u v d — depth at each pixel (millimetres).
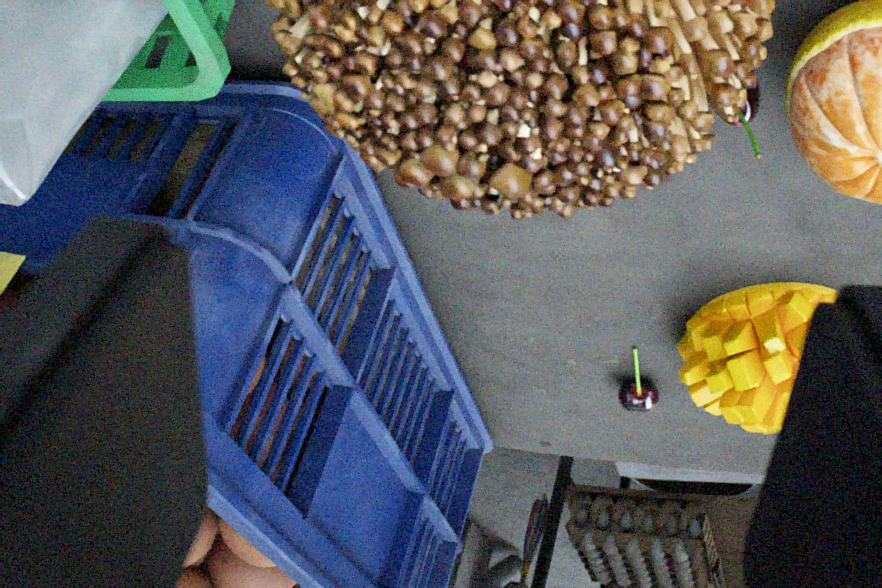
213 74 346
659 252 464
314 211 415
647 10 228
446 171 249
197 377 73
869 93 282
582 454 657
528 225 476
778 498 67
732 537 1933
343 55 242
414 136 250
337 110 258
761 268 452
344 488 451
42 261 380
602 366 557
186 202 404
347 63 240
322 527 427
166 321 66
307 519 393
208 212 386
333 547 420
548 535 1830
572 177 248
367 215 468
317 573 395
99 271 61
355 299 467
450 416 599
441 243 508
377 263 495
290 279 388
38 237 406
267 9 419
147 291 62
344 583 429
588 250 478
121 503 57
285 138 416
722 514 1848
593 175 255
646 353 534
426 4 220
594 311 516
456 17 219
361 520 469
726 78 250
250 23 429
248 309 365
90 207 414
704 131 245
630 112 236
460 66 234
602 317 518
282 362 458
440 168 248
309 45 251
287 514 381
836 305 63
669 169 255
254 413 373
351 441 460
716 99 239
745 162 404
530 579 3512
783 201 414
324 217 460
